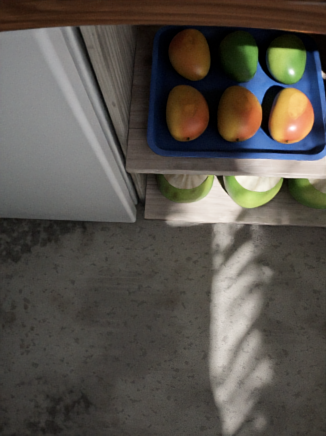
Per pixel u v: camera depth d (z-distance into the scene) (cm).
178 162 66.6
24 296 108.5
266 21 26.7
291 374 99.4
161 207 105.0
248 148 66.3
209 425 96.7
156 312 105.6
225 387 99.4
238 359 101.2
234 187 91.8
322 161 65.4
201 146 66.8
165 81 70.8
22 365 103.0
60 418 98.6
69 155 60.6
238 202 95.5
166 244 110.9
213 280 107.4
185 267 108.8
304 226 110.6
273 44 65.9
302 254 108.4
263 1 24.8
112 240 112.0
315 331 102.3
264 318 103.9
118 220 106.2
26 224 114.6
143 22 27.7
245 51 64.5
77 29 43.0
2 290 109.2
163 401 99.1
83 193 81.5
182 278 108.0
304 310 104.0
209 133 67.4
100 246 111.6
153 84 67.8
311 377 98.9
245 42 64.9
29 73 38.6
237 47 64.6
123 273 109.1
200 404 98.4
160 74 70.2
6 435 97.5
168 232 111.9
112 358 102.7
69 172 68.7
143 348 103.1
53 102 44.5
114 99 55.4
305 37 69.7
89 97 54.1
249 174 66.3
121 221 107.3
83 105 47.9
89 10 26.5
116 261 110.2
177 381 100.4
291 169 65.3
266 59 67.5
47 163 64.7
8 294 108.8
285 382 98.9
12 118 48.8
